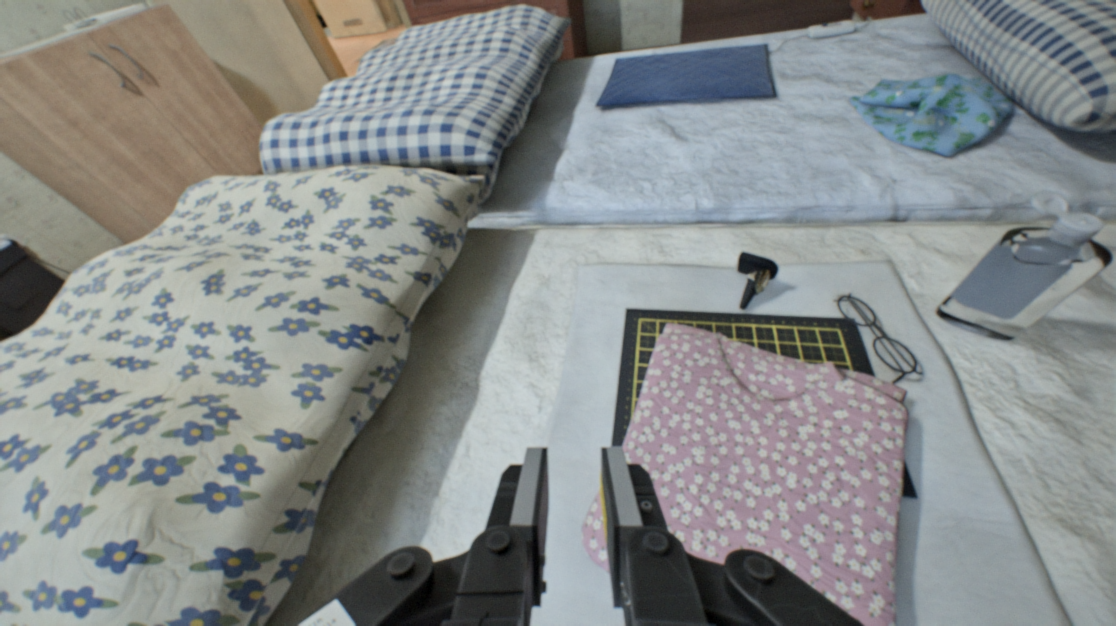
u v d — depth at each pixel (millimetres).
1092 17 615
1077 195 586
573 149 933
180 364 442
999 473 375
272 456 370
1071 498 354
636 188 784
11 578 314
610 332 558
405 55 1075
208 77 2057
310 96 2981
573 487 431
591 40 2592
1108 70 563
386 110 844
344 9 4453
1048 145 654
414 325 644
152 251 611
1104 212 578
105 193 1756
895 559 328
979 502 360
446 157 756
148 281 523
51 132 1539
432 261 561
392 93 929
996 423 404
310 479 375
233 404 395
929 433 403
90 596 295
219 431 367
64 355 474
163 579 304
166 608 299
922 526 356
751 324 522
